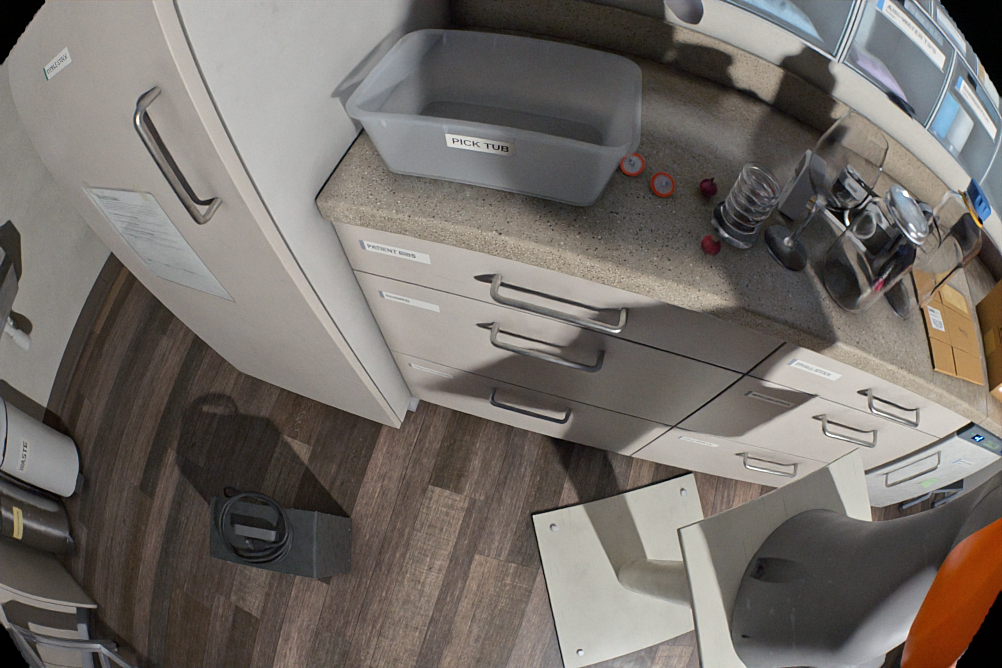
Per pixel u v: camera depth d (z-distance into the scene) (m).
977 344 0.429
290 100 0.386
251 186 0.386
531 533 1.196
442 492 1.242
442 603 1.111
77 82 0.218
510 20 0.656
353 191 0.506
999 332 0.372
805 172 0.431
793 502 0.463
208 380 1.360
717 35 0.559
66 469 1.071
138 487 1.187
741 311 0.455
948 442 0.530
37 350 1.089
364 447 1.289
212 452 1.261
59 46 0.151
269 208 0.426
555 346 0.710
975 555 0.092
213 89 0.275
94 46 0.178
